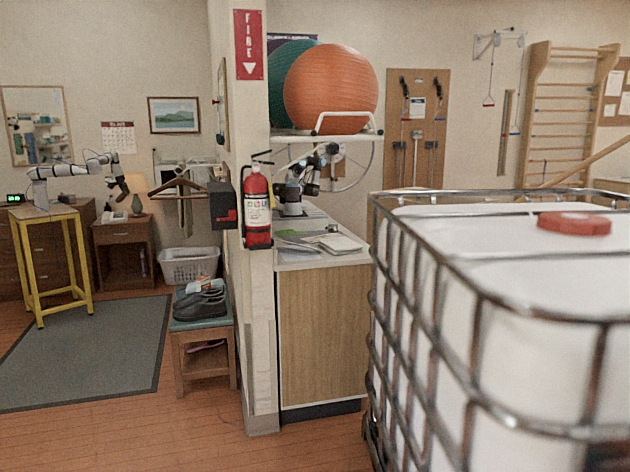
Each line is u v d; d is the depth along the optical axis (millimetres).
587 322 688
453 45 4500
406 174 4705
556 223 1249
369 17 4232
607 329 697
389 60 4381
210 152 4187
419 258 1204
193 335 2311
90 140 3916
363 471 1866
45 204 3200
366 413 2070
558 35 4752
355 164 4562
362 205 4693
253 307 1936
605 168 5332
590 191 1883
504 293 891
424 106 4565
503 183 5043
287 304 1982
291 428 2131
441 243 1290
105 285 3835
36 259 3628
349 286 2035
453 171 4853
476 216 1525
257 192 1694
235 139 1743
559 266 998
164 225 4252
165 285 4025
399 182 4709
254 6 1640
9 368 2672
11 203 3726
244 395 2233
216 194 1823
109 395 2397
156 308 3518
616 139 5266
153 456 1961
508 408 811
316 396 2139
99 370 2641
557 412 766
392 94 4453
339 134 1978
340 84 1830
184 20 3861
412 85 4480
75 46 3713
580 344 756
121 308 3524
